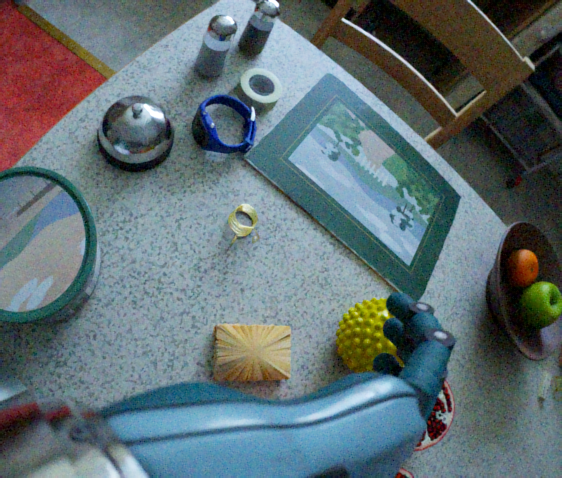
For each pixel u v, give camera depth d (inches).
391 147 20.36
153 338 13.21
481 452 17.18
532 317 18.51
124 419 2.51
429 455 15.94
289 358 14.11
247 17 19.63
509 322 20.01
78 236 10.45
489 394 18.49
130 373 12.50
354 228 17.76
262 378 13.53
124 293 13.28
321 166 18.09
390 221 18.75
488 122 65.95
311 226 17.11
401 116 65.21
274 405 3.16
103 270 13.22
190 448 2.43
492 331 19.83
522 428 18.88
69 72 44.20
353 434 3.09
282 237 16.41
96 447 2.05
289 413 3.09
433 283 18.95
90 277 11.36
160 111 14.14
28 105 40.81
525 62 23.29
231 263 15.21
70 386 11.50
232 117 17.24
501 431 18.14
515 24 49.69
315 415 3.14
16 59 41.57
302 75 19.71
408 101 67.47
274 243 16.18
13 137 39.07
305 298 15.98
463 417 17.35
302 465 2.77
